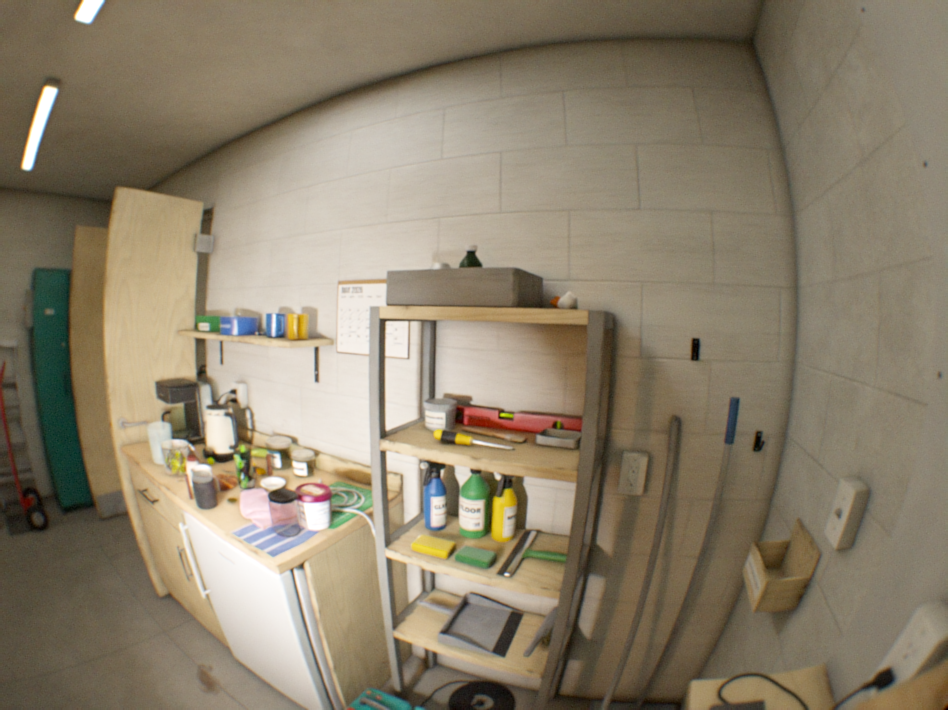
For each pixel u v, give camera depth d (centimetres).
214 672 94.3
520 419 112.2
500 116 117.9
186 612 126.3
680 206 97.9
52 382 164.2
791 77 63.5
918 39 11.7
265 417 162.8
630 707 92.6
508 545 105.9
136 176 195.4
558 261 112.2
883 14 15.9
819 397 66.9
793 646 41.1
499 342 119.5
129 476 130.6
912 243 30.8
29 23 30.9
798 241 81.7
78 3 40.4
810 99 57.1
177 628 112.1
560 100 110.1
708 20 79.5
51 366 164.1
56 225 183.5
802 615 44.3
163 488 105.3
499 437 104.8
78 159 141.8
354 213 140.4
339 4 87.1
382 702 89.0
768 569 65.1
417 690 112.8
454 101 124.2
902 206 32.1
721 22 78.2
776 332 87.5
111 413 126.0
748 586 61.0
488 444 97.3
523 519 116.8
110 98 100.0
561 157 110.8
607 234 106.5
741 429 91.5
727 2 68.3
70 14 42.2
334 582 97.6
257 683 97.3
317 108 150.2
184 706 66.9
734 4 67.9
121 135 135.3
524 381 116.6
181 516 106.2
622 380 105.5
